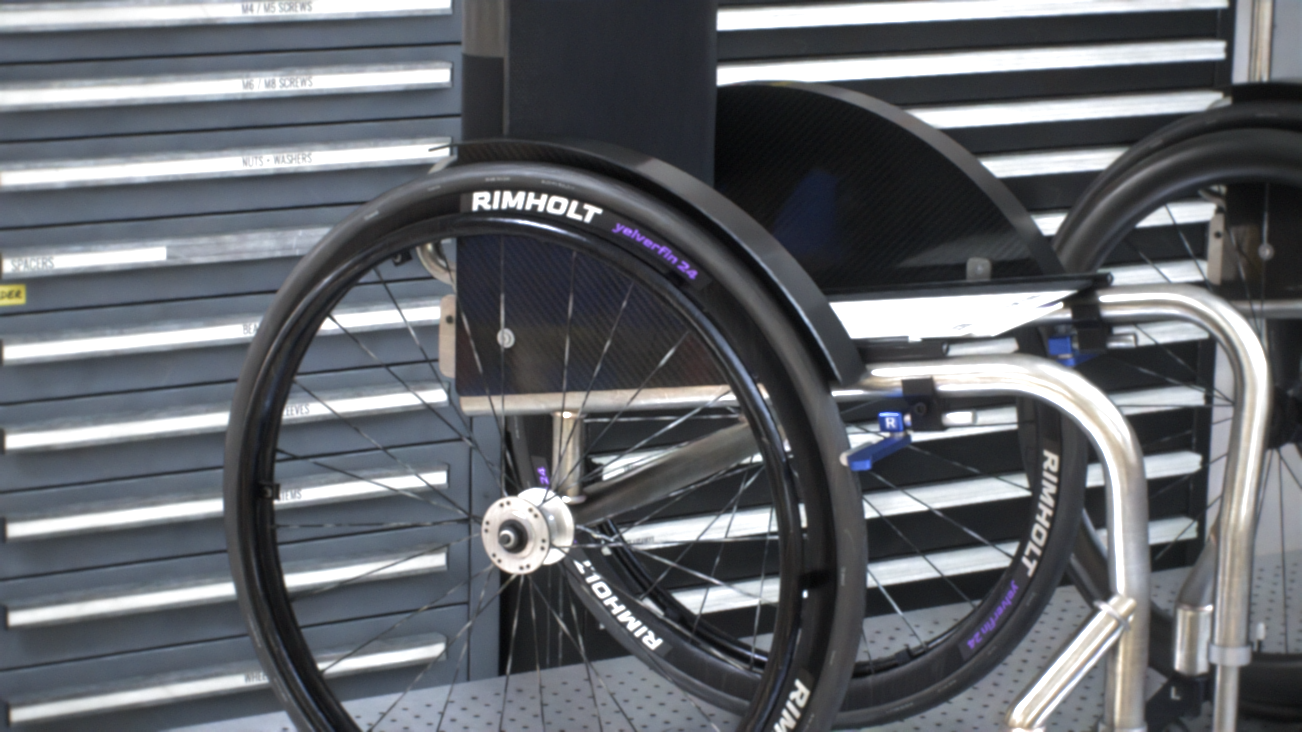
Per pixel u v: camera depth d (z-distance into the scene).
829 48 4.178
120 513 3.887
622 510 2.747
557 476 2.638
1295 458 5.459
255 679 4.025
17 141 4.101
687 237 2.519
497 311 2.662
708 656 3.126
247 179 3.919
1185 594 2.820
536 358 2.652
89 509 3.863
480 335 2.674
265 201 3.937
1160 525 4.604
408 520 4.126
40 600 3.859
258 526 2.727
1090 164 4.405
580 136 2.709
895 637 3.397
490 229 2.566
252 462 2.710
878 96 4.233
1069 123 4.406
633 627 3.152
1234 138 3.064
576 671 3.259
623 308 2.561
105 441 3.857
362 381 4.054
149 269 3.875
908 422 2.517
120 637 3.947
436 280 4.081
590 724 3.098
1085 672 2.496
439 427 4.124
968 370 2.476
